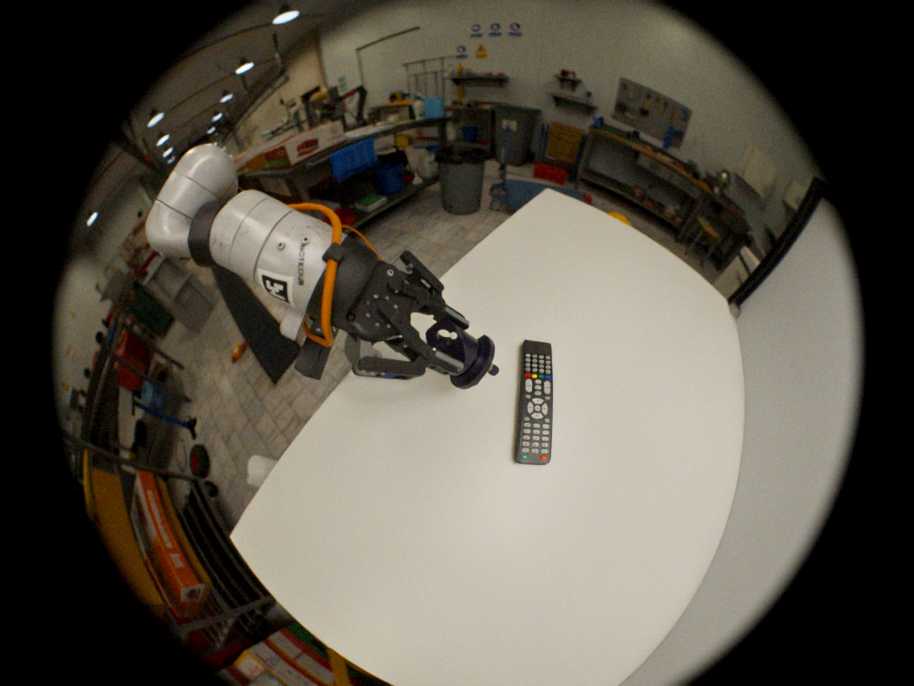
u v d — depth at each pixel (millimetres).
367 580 204
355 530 243
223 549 448
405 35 1238
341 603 175
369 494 271
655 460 269
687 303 431
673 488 238
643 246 540
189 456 757
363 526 248
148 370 1161
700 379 328
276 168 935
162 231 56
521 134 2102
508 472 286
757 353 275
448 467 292
